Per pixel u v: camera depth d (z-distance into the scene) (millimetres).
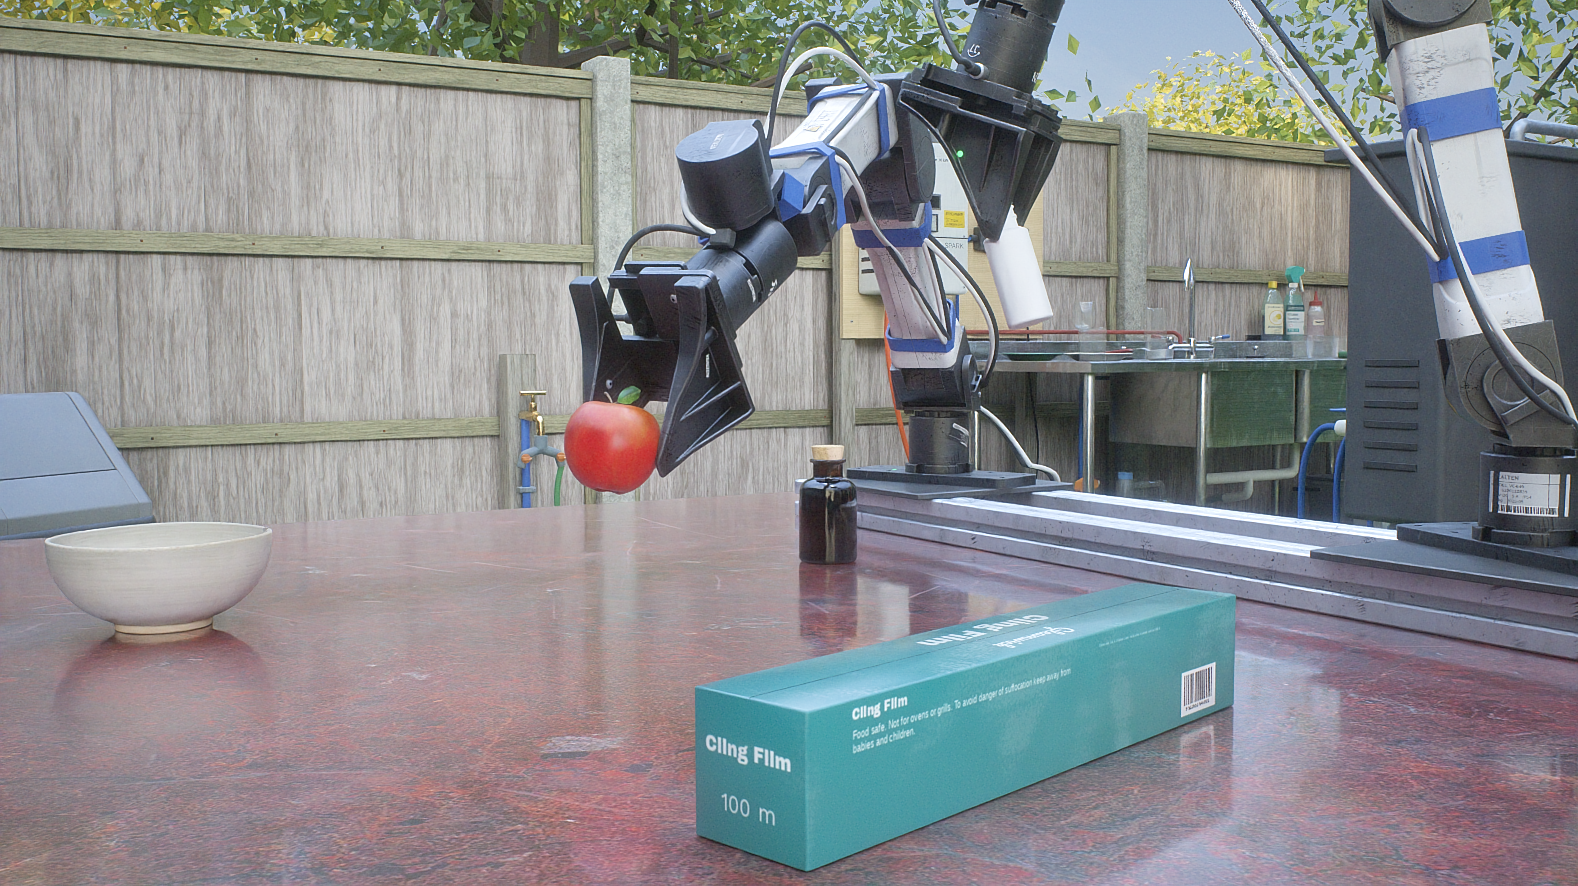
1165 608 698
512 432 3757
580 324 954
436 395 3806
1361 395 2131
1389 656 856
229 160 3516
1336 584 990
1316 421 4528
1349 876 500
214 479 3542
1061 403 4843
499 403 3896
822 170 1061
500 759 651
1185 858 519
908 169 1251
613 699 763
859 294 4289
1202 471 4235
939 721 559
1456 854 520
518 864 517
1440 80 920
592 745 674
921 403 1526
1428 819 559
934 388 1455
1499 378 910
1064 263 4818
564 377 3987
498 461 3904
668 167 4110
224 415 3544
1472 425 2050
